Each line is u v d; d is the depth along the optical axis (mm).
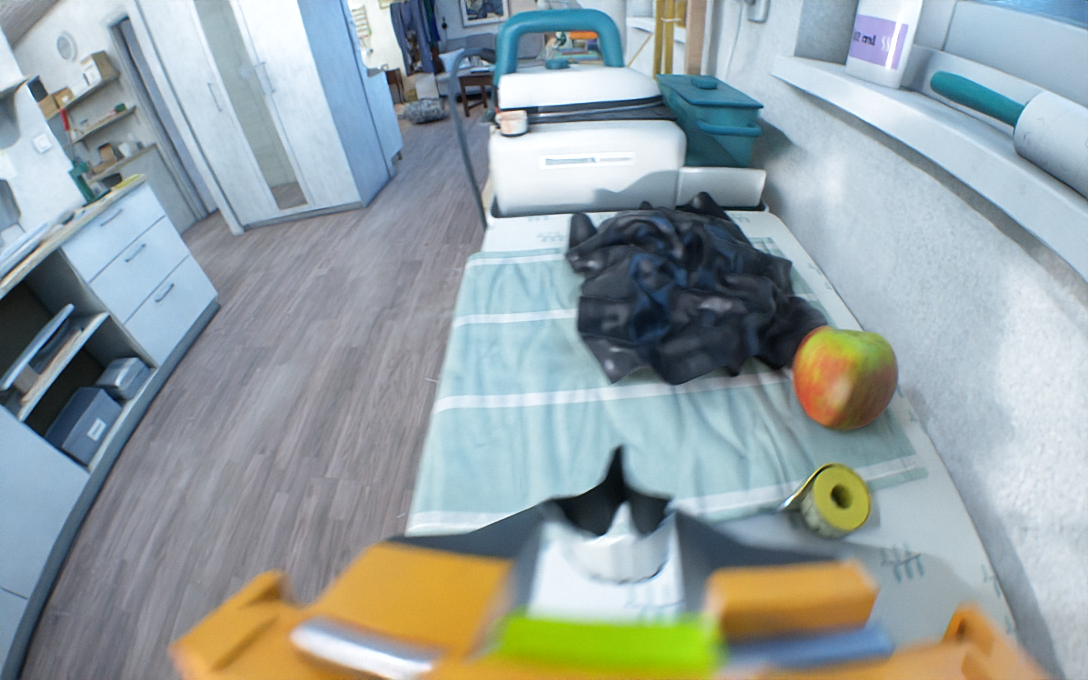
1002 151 169
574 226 413
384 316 1777
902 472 212
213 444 1309
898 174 284
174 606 861
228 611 68
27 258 883
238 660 57
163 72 1721
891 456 221
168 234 1549
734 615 68
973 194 207
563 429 263
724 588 73
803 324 289
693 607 90
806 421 250
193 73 1788
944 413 252
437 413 279
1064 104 123
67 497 950
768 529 204
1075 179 127
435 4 4398
